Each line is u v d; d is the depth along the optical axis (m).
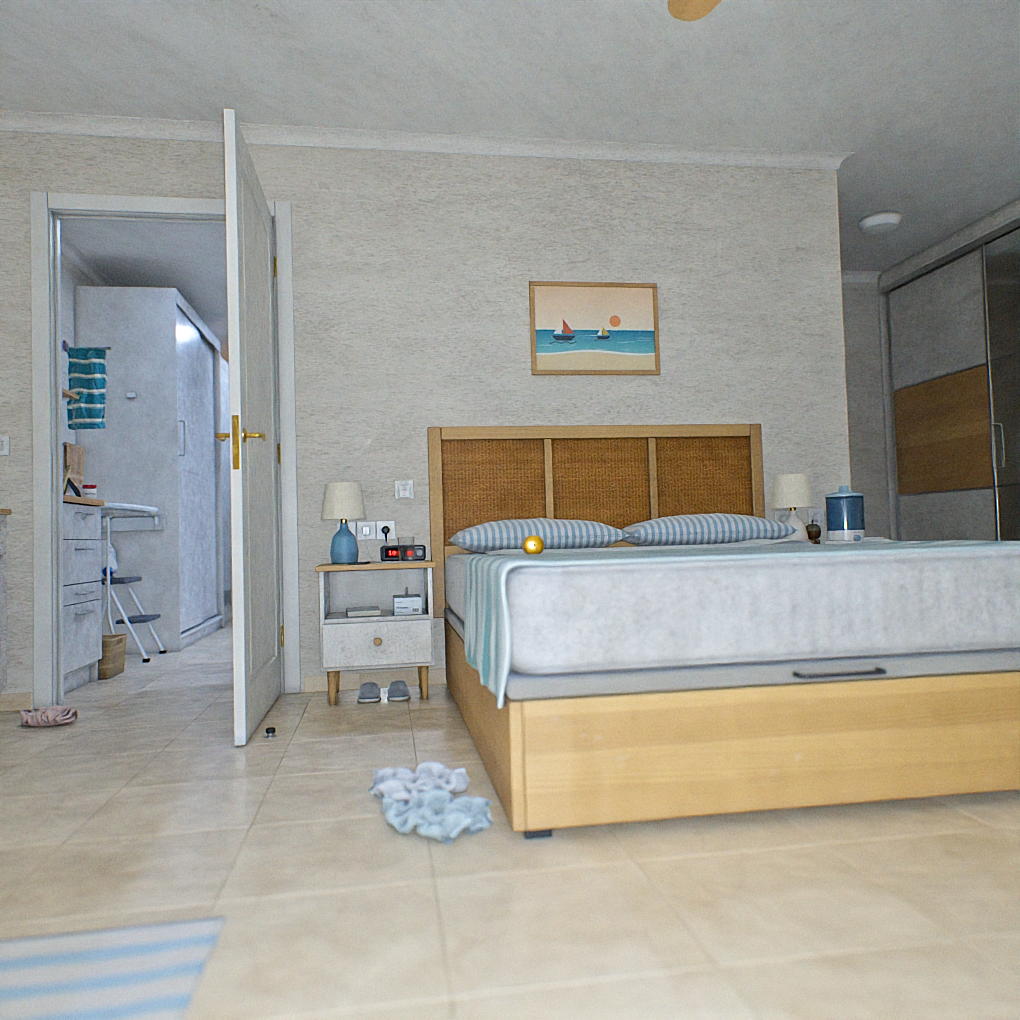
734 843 1.689
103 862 1.697
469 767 2.302
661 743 1.764
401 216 3.710
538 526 3.279
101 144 3.522
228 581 6.905
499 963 1.243
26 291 3.446
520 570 1.775
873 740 1.841
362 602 3.589
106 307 5.088
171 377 5.129
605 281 3.847
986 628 1.896
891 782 1.843
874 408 5.908
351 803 2.020
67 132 3.495
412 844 1.735
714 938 1.300
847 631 1.842
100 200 3.497
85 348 4.769
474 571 2.332
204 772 2.341
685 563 1.821
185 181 3.569
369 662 3.224
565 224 3.830
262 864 1.655
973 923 1.330
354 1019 1.111
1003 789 1.885
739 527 3.374
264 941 1.336
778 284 3.984
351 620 3.240
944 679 1.875
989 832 1.715
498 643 1.845
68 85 3.244
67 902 1.512
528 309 3.782
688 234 3.923
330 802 2.033
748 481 3.875
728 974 1.194
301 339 3.614
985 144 3.987
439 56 3.111
